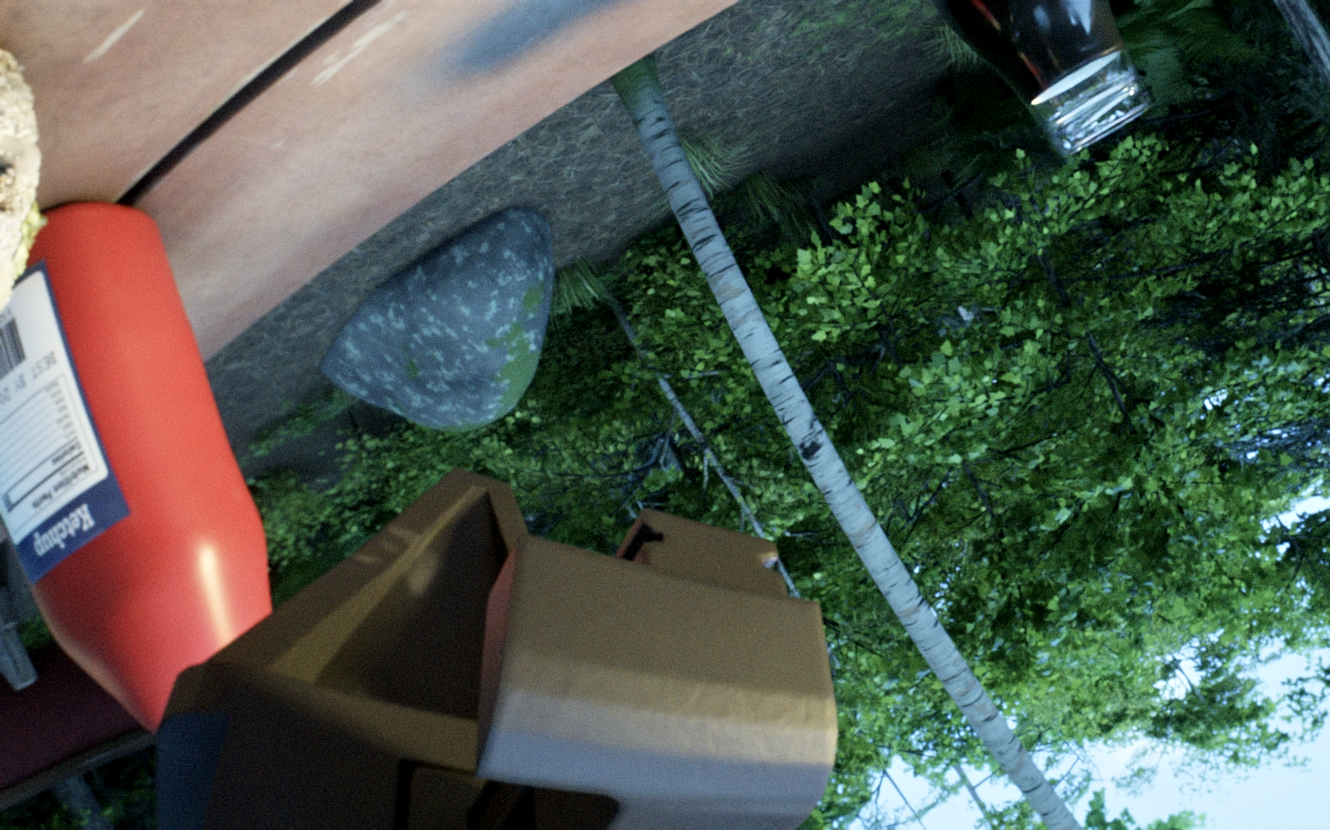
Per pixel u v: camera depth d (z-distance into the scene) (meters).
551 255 2.586
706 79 2.383
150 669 0.139
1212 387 3.242
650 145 1.910
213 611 0.155
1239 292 4.998
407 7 0.203
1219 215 3.488
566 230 2.935
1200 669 11.535
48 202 0.150
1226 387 3.259
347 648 0.074
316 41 0.191
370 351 2.412
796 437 1.851
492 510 0.113
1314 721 10.602
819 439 1.858
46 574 0.134
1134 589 3.142
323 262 0.309
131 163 0.167
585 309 4.401
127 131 0.157
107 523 0.141
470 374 2.382
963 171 4.101
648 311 3.793
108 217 0.165
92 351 0.149
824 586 4.813
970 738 6.124
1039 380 3.368
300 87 0.199
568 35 0.279
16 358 0.138
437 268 2.246
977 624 3.711
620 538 4.087
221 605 0.158
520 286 2.354
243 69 0.174
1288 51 3.918
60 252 0.149
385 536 0.089
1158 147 3.330
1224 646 11.212
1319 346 5.337
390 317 2.295
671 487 6.082
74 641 0.134
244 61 0.172
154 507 0.150
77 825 3.298
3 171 0.102
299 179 0.240
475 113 0.286
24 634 2.589
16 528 0.133
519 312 2.371
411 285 2.237
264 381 2.268
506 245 2.316
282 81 0.191
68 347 0.145
